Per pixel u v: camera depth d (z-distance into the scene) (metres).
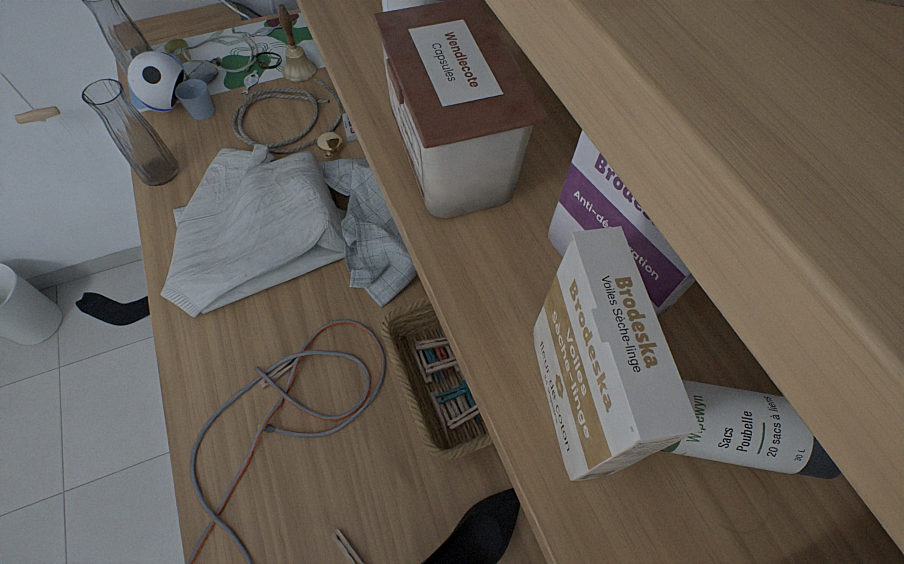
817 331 0.085
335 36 0.620
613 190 0.355
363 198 0.957
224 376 0.817
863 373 0.080
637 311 0.269
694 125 0.098
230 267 0.850
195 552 0.686
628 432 0.249
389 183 0.505
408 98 0.400
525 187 0.505
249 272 0.842
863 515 0.359
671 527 0.353
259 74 1.181
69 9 1.208
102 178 1.621
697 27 0.114
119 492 1.560
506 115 0.392
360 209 0.944
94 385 1.727
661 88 0.104
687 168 0.101
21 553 1.475
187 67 1.190
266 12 1.391
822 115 0.100
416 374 0.821
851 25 0.115
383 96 0.568
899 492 0.081
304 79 1.170
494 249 0.467
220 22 1.279
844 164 0.094
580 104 0.129
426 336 0.853
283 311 0.877
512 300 0.441
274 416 0.786
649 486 0.366
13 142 1.416
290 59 1.139
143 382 1.735
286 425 0.780
